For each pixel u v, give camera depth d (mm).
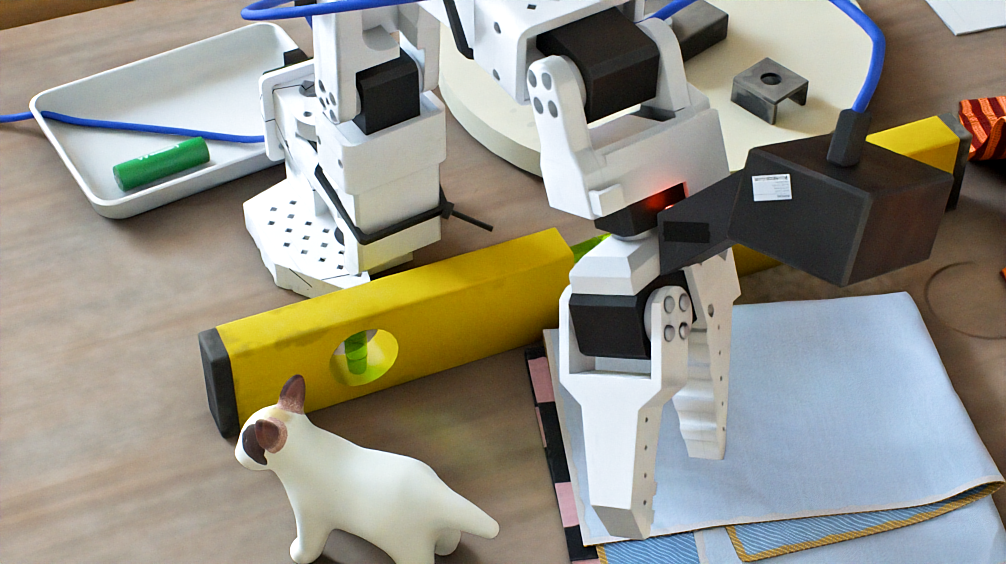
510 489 799
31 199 944
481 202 944
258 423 719
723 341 677
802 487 789
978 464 781
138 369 853
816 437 810
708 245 618
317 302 814
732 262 666
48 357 858
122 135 979
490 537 727
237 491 797
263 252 900
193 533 780
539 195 948
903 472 794
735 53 1009
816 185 568
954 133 908
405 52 804
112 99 1001
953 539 768
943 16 1069
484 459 812
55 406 835
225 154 967
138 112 994
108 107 998
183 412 832
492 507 791
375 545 775
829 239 568
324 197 876
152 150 970
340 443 742
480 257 837
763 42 1016
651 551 768
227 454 813
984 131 986
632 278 621
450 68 997
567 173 622
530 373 847
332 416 831
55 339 867
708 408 678
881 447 805
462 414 832
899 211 579
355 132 806
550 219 934
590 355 645
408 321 821
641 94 626
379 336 847
